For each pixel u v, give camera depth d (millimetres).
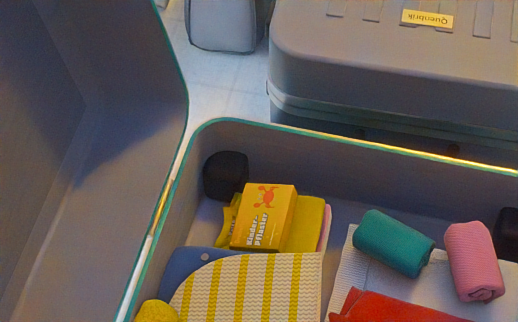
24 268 1086
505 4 1214
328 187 1277
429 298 1141
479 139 1228
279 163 1260
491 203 1215
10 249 1043
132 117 1211
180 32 1473
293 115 1273
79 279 1089
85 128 1190
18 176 1044
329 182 1267
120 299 1065
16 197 1045
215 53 1449
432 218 1274
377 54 1172
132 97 1209
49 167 1105
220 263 1118
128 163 1174
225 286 1094
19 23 1017
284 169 1268
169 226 1157
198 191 1276
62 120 1123
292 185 1206
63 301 1076
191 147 1187
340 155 1211
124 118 1214
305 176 1269
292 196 1203
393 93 1193
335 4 1214
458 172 1179
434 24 1192
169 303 1097
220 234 1226
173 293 1129
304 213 1210
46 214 1121
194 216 1279
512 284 1142
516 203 1202
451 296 1141
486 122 1202
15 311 1075
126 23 1104
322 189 1285
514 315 1122
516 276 1148
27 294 1089
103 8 1092
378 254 1124
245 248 1171
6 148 1017
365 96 1209
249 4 1340
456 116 1204
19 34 1019
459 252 1111
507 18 1202
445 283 1149
